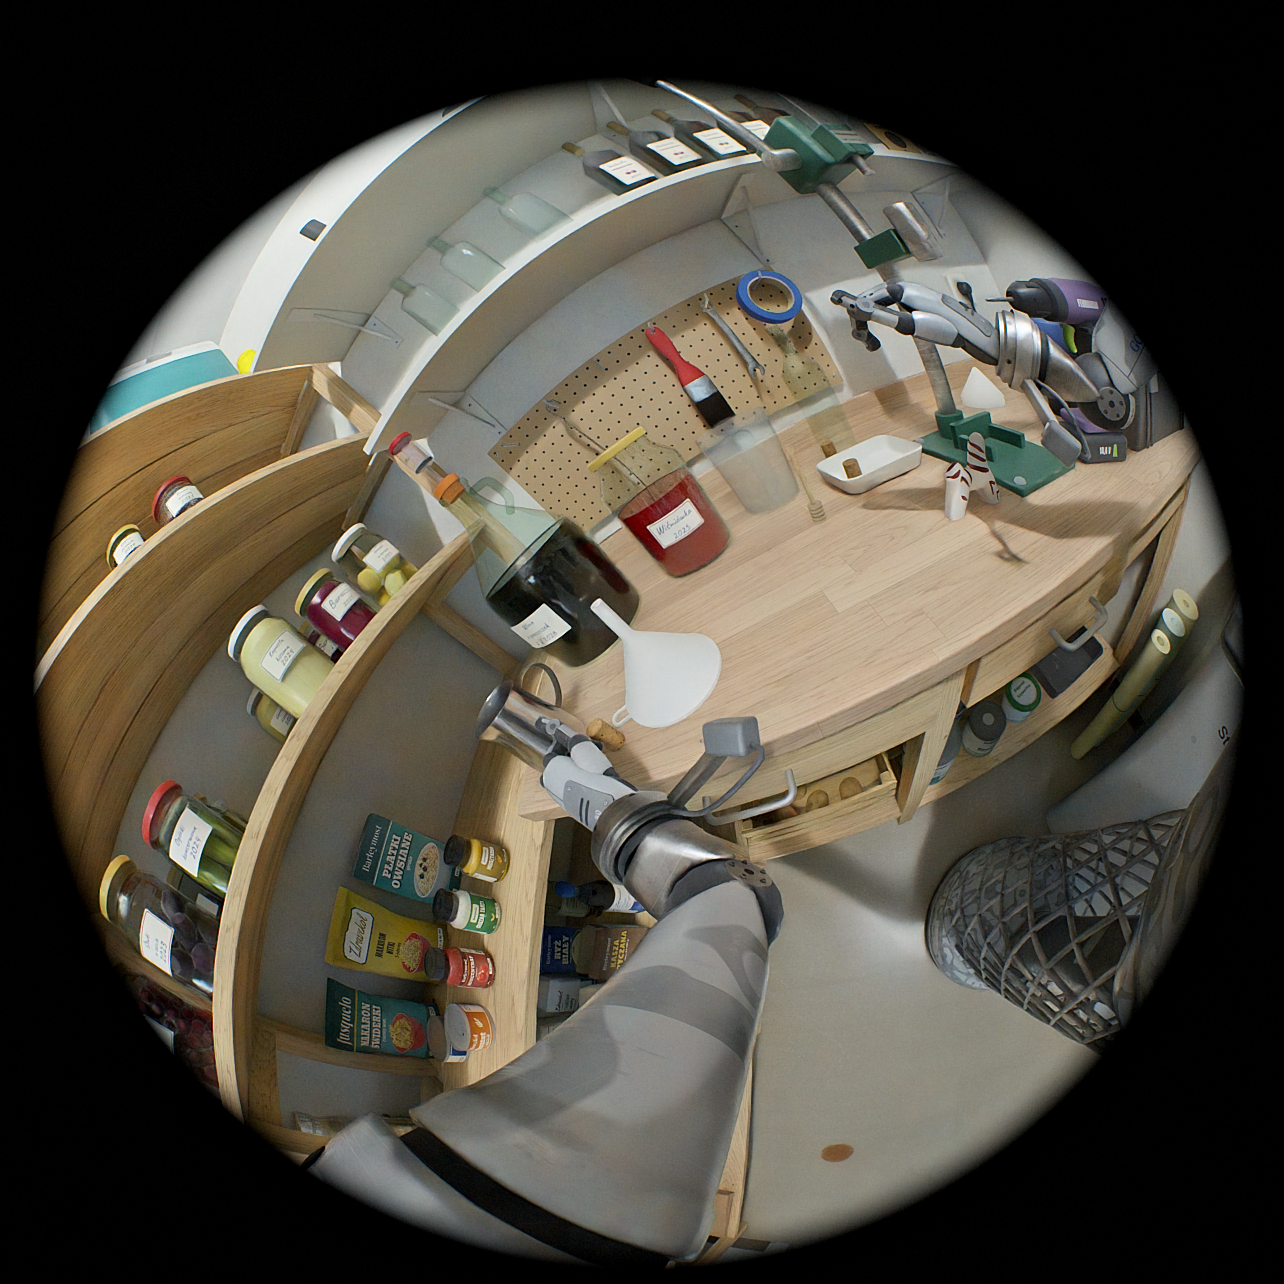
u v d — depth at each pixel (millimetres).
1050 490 105
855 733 246
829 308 251
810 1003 481
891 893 566
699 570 447
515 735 323
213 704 219
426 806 557
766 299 262
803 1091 254
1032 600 116
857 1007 393
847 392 382
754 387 405
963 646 155
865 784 686
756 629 308
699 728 282
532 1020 214
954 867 448
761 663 279
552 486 564
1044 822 320
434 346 221
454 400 398
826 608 263
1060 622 130
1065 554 92
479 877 362
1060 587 98
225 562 182
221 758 211
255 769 270
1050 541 106
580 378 405
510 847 421
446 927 384
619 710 364
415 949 304
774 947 671
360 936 247
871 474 284
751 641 303
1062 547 95
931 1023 218
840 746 262
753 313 270
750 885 106
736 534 445
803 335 306
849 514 309
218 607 206
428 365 245
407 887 358
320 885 287
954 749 462
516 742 327
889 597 221
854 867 688
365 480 463
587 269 220
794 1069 332
